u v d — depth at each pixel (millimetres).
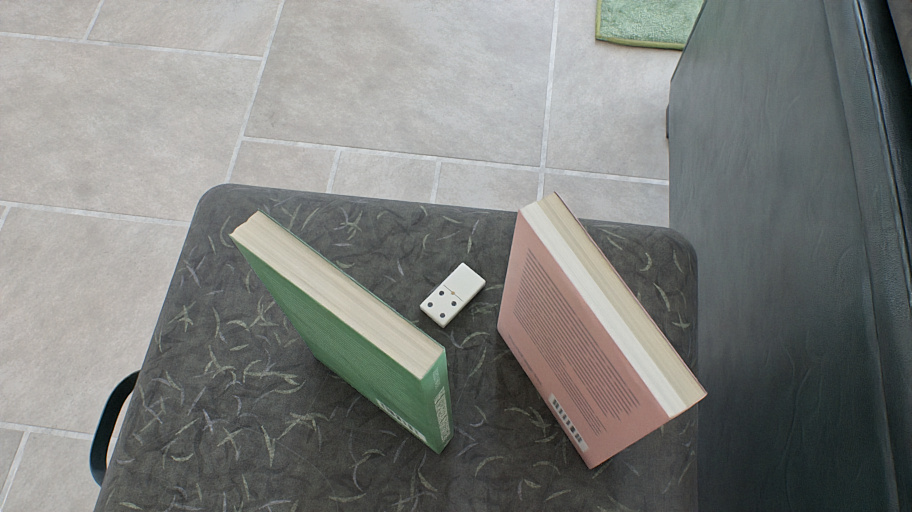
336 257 528
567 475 459
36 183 1077
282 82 1150
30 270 1014
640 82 1137
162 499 456
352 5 1219
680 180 939
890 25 502
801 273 535
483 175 1068
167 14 1218
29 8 1230
